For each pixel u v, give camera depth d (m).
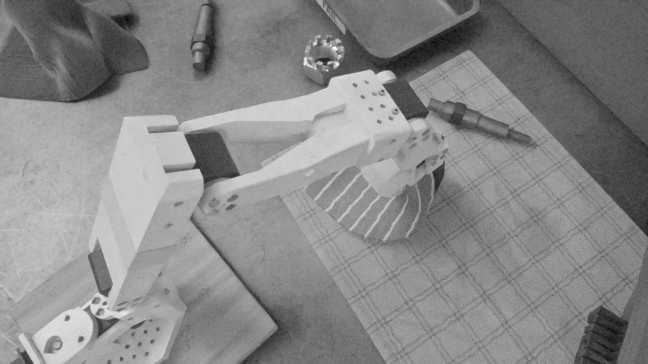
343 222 0.470
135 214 0.237
